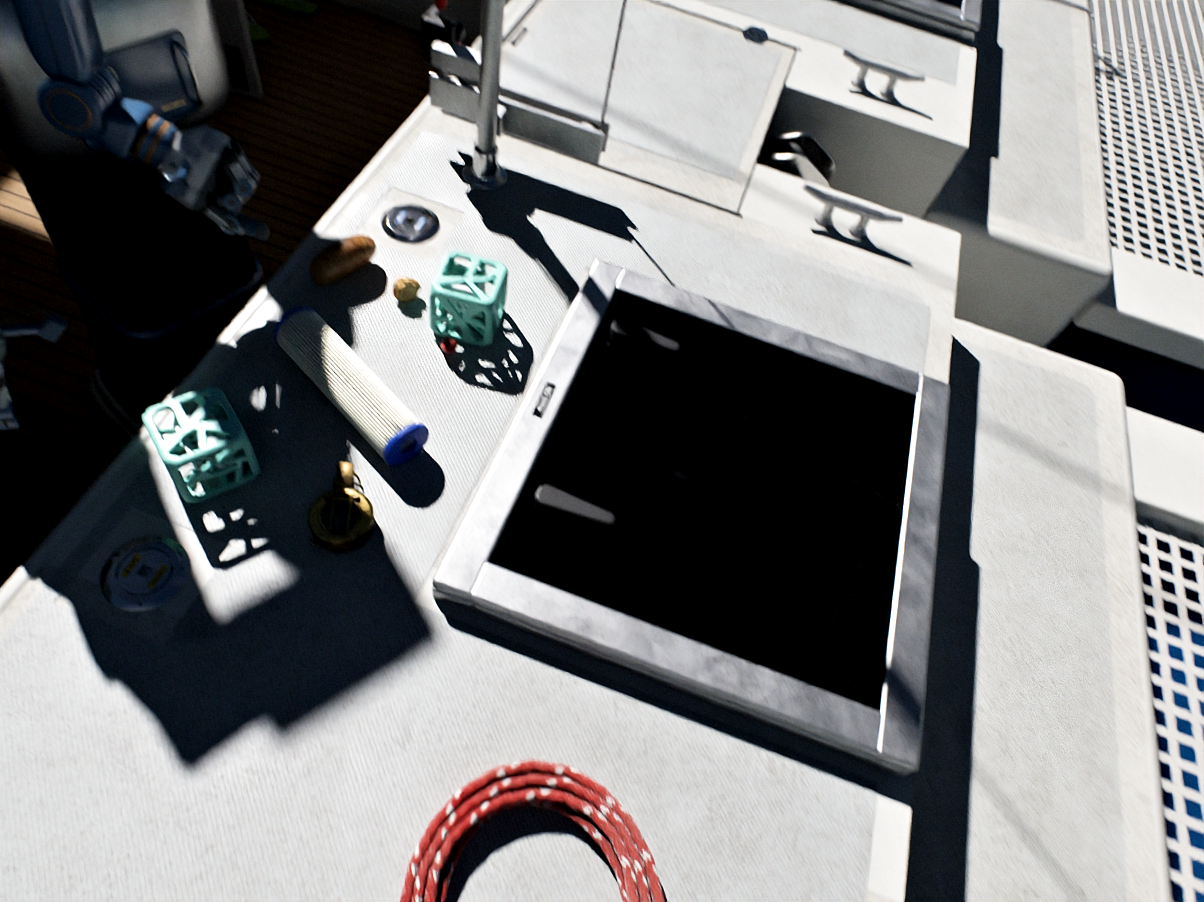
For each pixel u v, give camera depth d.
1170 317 1.800
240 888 0.714
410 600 0.891
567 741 0.831
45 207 1.308
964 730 1.085
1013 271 1.792
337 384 0.970
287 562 0.893
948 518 1.285
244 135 2.694
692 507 1.167
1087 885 0.995
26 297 2.181
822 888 0.790
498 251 1.227
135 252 1.325
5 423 0.835
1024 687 1.136
